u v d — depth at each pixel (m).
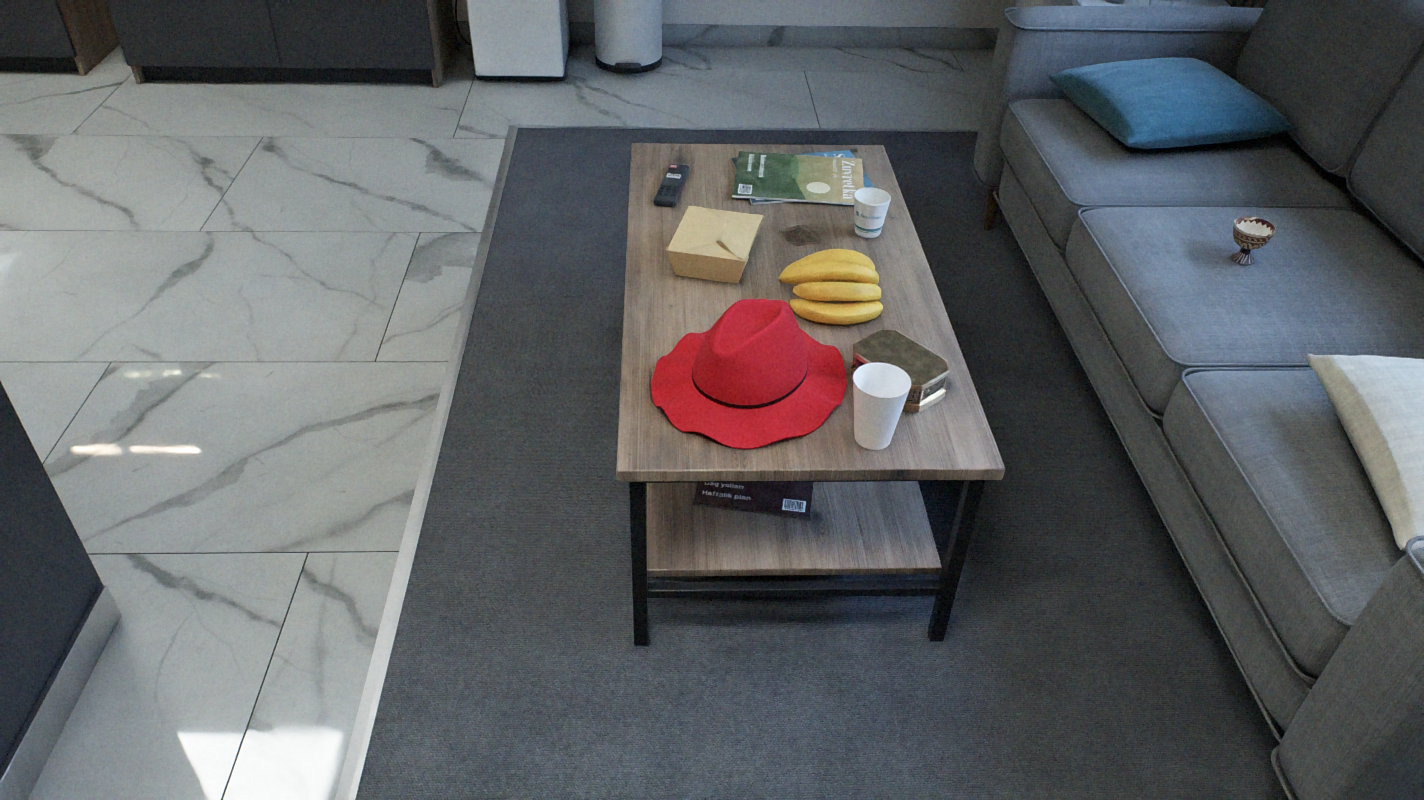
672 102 3.641
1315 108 2.262
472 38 3.615
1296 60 2.339
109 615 1.817
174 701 1.722
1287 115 2.362
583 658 1.805
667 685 1.766
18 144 3.264
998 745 1.693
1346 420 1.543
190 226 2.905
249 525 2.032
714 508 1.871
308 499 2.092
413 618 1.862
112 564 1.947
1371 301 1.917
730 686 1.767
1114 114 2.350
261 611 1.871
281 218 2.952
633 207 2.159
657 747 1.673
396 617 1.861
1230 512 1.603
